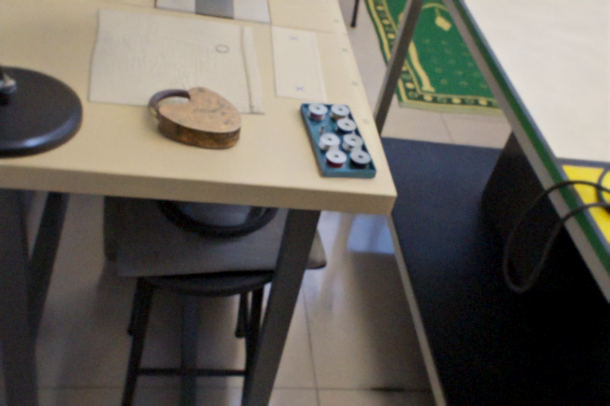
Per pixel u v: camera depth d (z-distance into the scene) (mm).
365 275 1845
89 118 866
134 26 1055
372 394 1567
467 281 1568
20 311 1018
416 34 3007
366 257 1899
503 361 1412
